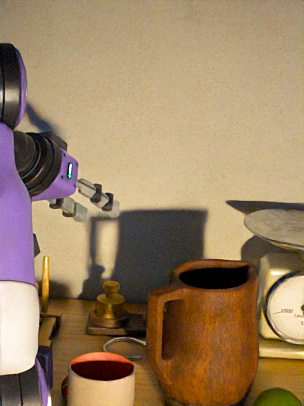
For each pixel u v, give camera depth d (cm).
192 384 108.4
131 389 104.8
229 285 115.5
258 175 141.0
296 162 140.3
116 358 109.3
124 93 137.5
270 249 144.5
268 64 135.9
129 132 139.3
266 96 137.3
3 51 63.3
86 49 135.6
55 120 138.9
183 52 135.6
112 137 139.5
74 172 96.5
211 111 138.1
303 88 136.9
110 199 102.5
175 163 140.6
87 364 109.3
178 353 108.7
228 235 143.9
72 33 134.9
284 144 139.5
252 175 141.0
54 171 93.1
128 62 136.1
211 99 137.6
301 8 133.4
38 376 64.6
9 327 62.0
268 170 140.7
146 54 135.7
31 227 64.7
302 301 128.4
